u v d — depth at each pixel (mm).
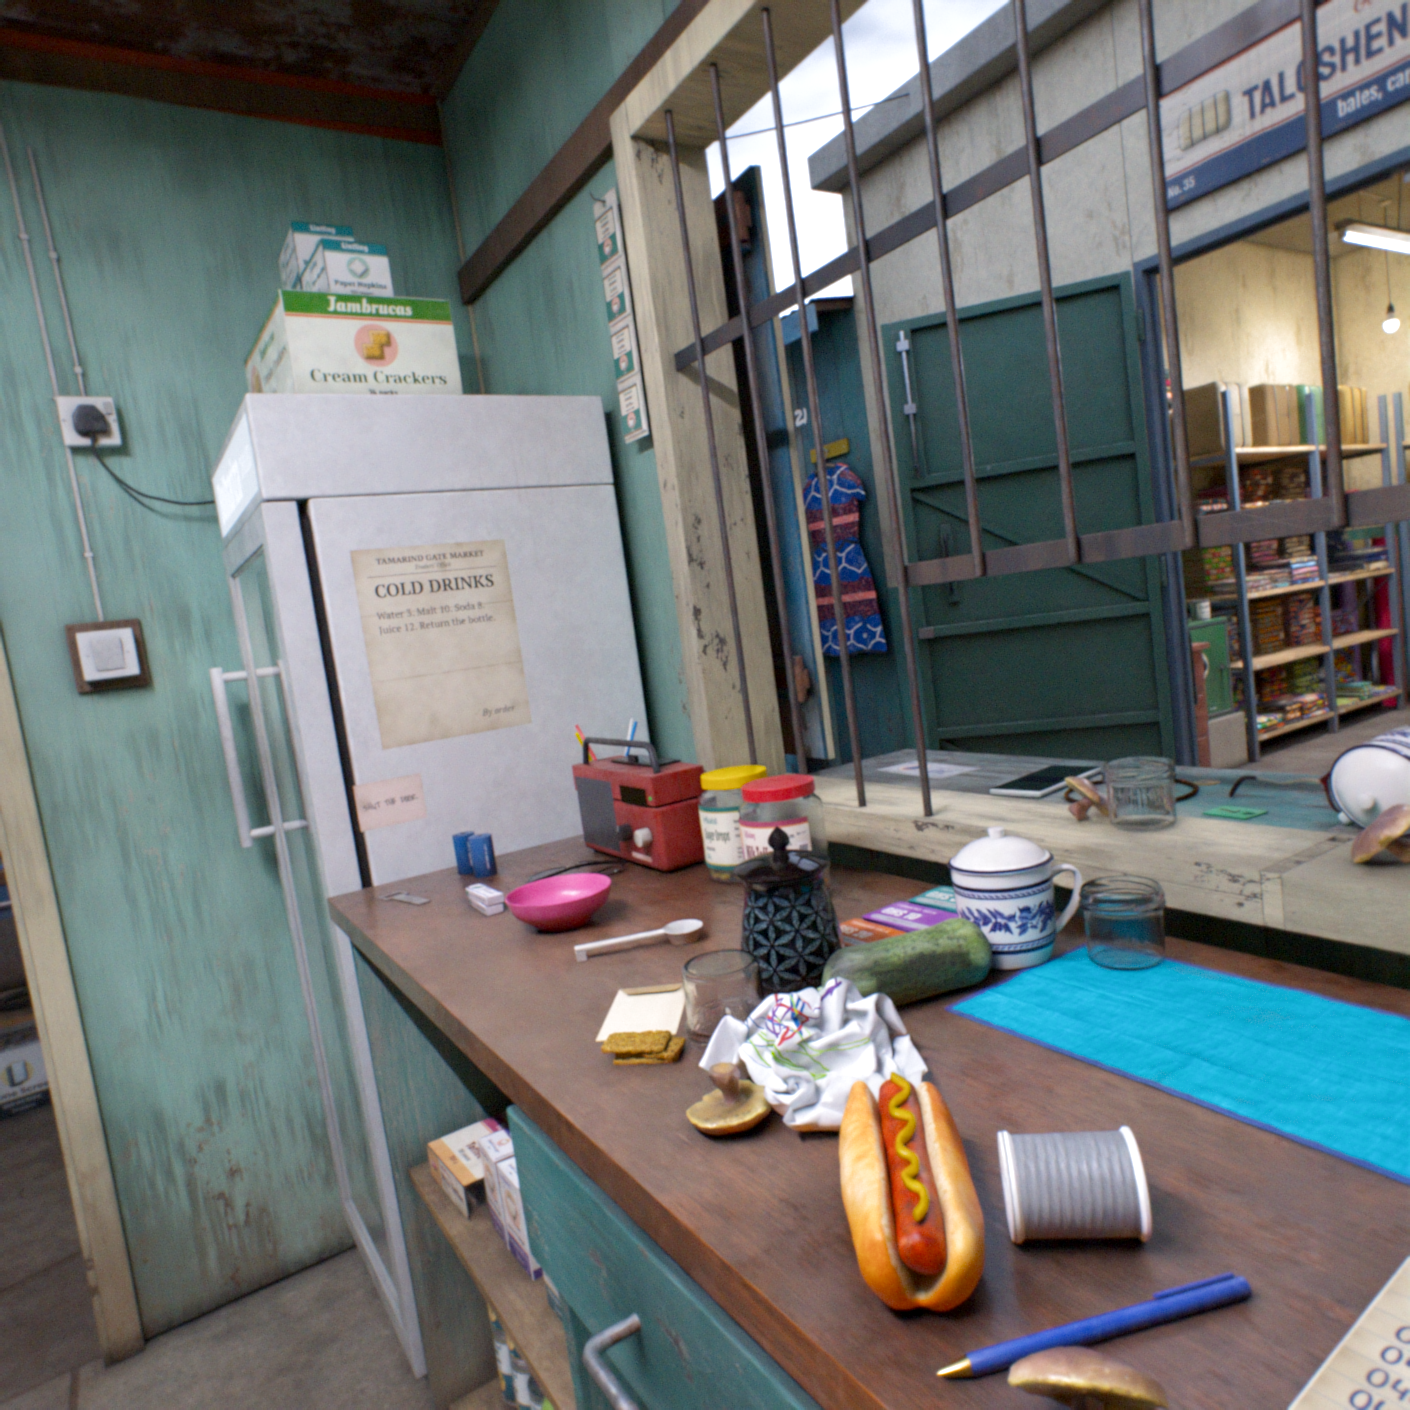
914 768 1490
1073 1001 723
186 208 1833
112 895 1780
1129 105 763
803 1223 506
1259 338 6350
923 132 4176
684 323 1382
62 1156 2614
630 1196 577
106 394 1767
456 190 2097
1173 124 3261
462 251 2113
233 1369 1721
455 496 1503
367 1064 1439
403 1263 1470
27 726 1708
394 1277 1506
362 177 2005
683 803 1258
